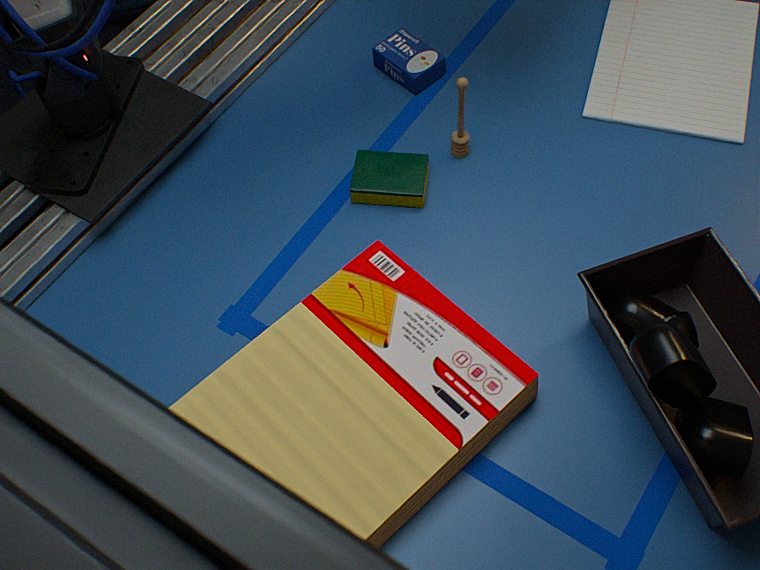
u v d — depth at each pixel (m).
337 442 0.701
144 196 0.912
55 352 0.148
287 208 0.891
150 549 0.137
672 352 0.643
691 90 0.934
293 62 1.008
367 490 0.678
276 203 0.895
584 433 0.737
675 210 0.856
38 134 0.908
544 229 0.854
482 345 0.741
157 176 0.922
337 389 0.727
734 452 0.649
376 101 0.965
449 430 0.701
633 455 0.723
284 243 0.867
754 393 0.745
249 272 0.850
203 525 0.130
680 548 0.680
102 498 0.143
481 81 0.970
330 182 0.906
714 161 0.886
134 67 0.939
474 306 0.812
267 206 0.894
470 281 0.827
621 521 0.694
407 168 0.878
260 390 0.732
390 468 0.686
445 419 0.706
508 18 1.024
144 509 0.141
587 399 0.753
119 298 0.844
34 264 0.825
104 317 0.833
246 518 0.130
